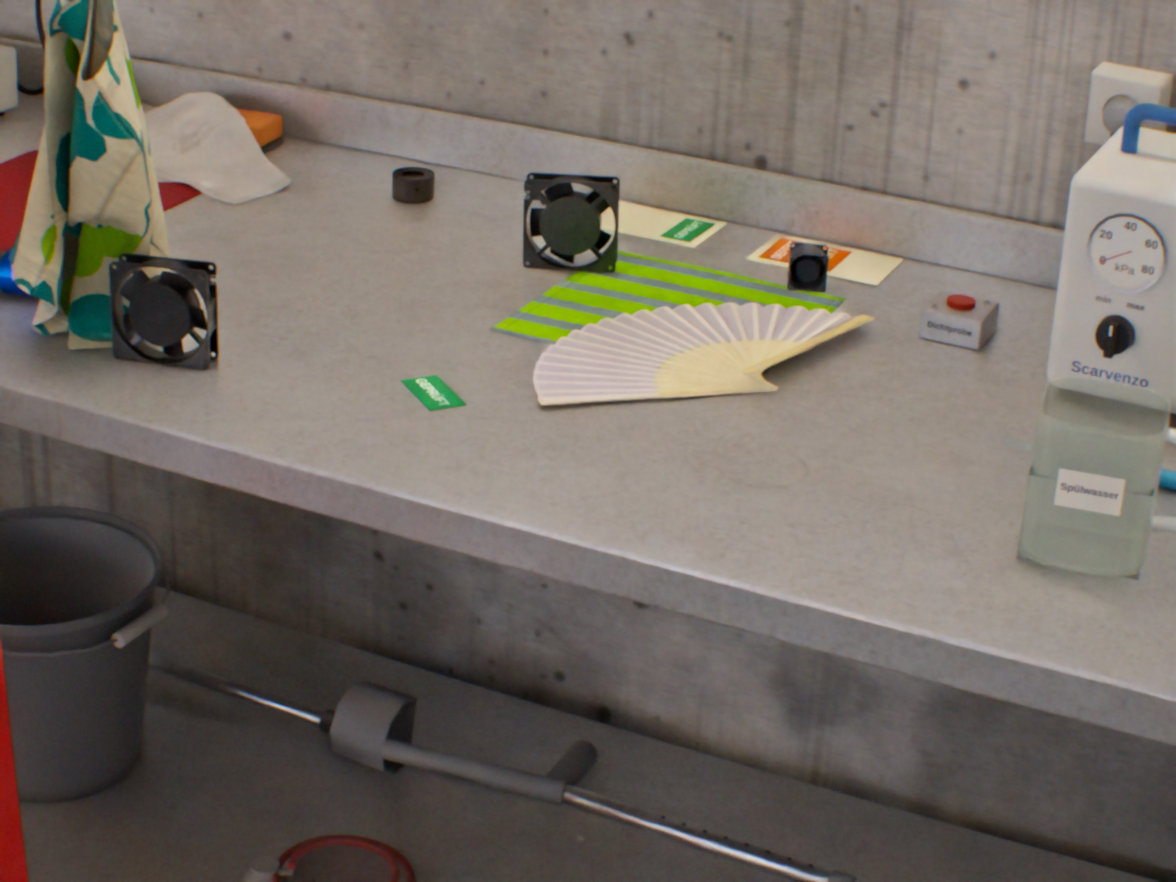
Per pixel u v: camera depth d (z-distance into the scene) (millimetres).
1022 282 2177
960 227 2184
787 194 2258
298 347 1939
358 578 2760
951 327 2005
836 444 1800
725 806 2463
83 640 2298
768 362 1896
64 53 1806
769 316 2031
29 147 2451
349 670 2699
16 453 2962
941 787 2482
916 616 1539
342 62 2485
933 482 1742
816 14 2206
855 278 2158
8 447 2965
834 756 2533
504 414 1826
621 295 2087
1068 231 1847
